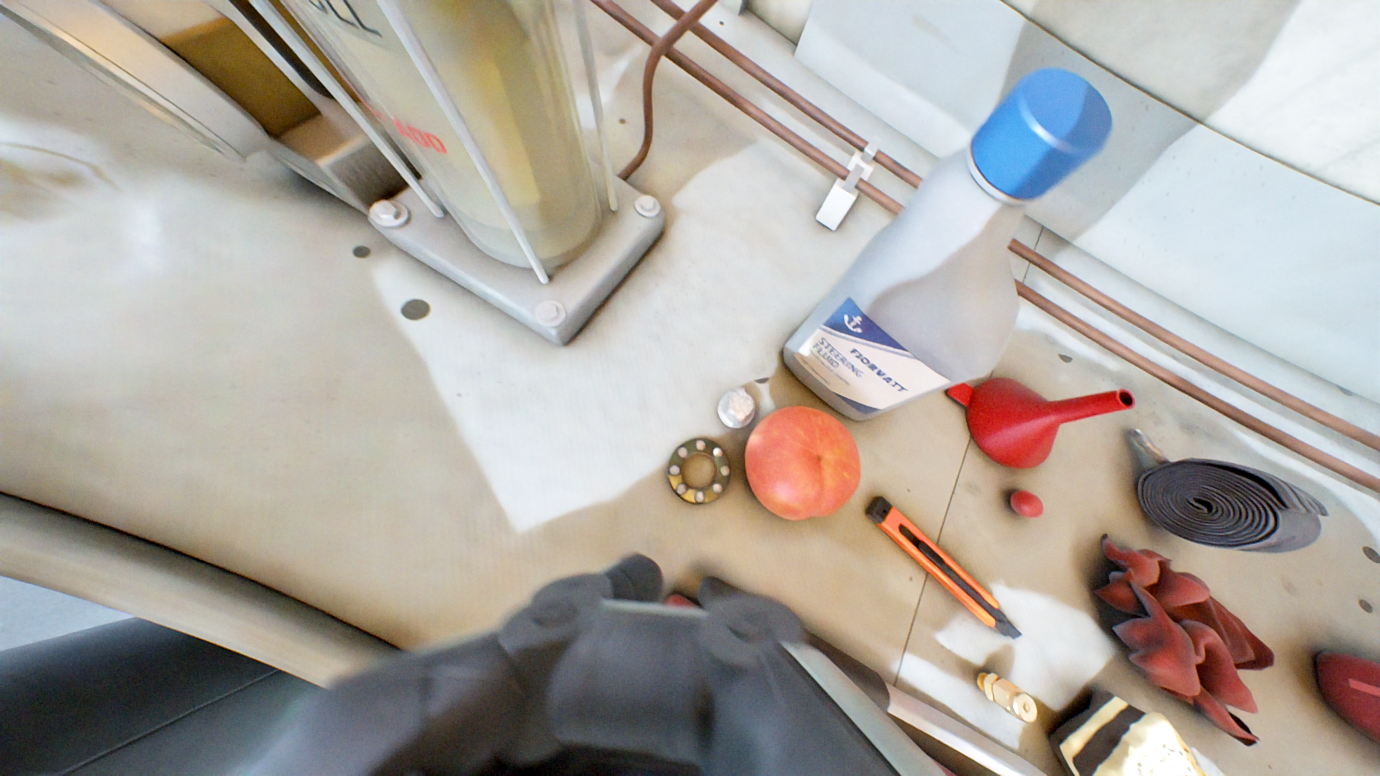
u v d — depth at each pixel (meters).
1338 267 0.401
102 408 0.233
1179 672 0.283
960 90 0.406
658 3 0.347
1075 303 0.431
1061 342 0.410
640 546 0.266
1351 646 0.370
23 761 0.255
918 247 0.169
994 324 0.184
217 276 0.260
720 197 0.366
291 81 0.236
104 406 0.233
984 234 0.153
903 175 0.356
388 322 0.272
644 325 0.313
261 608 0.211
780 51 0.441
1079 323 0.346
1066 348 0.409
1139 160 0.390
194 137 0.231
